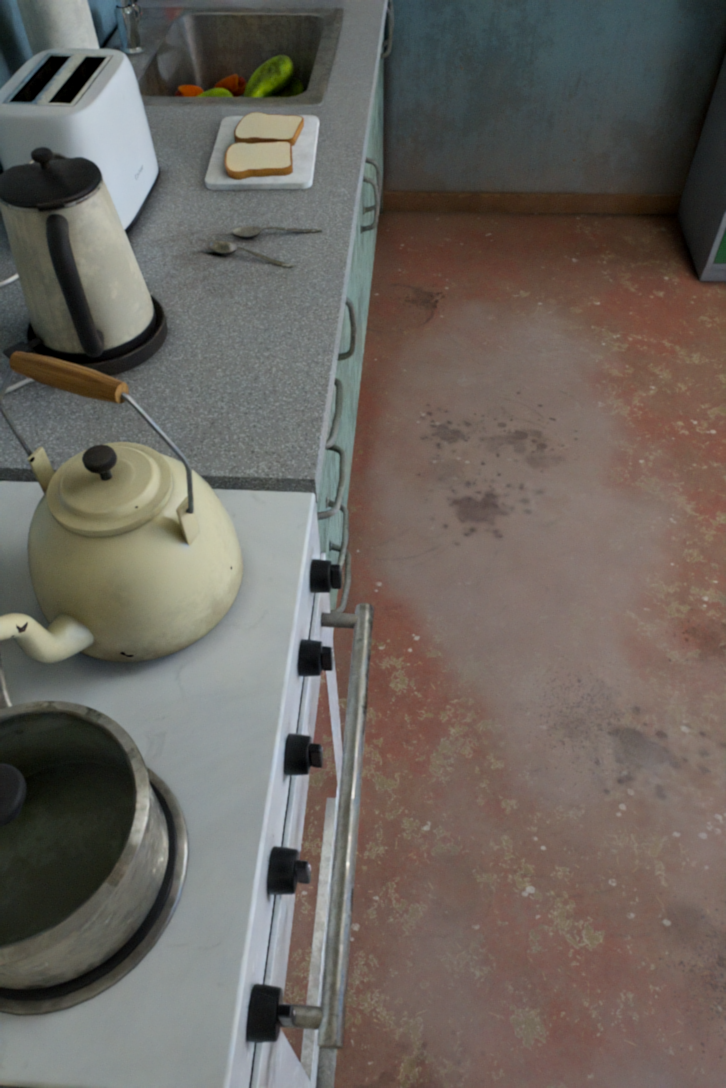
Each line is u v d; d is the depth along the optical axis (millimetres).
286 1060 784
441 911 1451
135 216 1258
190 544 687
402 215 3037
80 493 667
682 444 2209
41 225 896
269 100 1557
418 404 2342
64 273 867
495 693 1730
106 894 509
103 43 1782
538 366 2442
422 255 2856
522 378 2407
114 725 583
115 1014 560
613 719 1685
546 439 2235
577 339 2523
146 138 1287
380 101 2581
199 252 1216
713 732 1662
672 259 2799
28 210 885
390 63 2677
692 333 2528
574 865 1498
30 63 1205
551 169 2907
